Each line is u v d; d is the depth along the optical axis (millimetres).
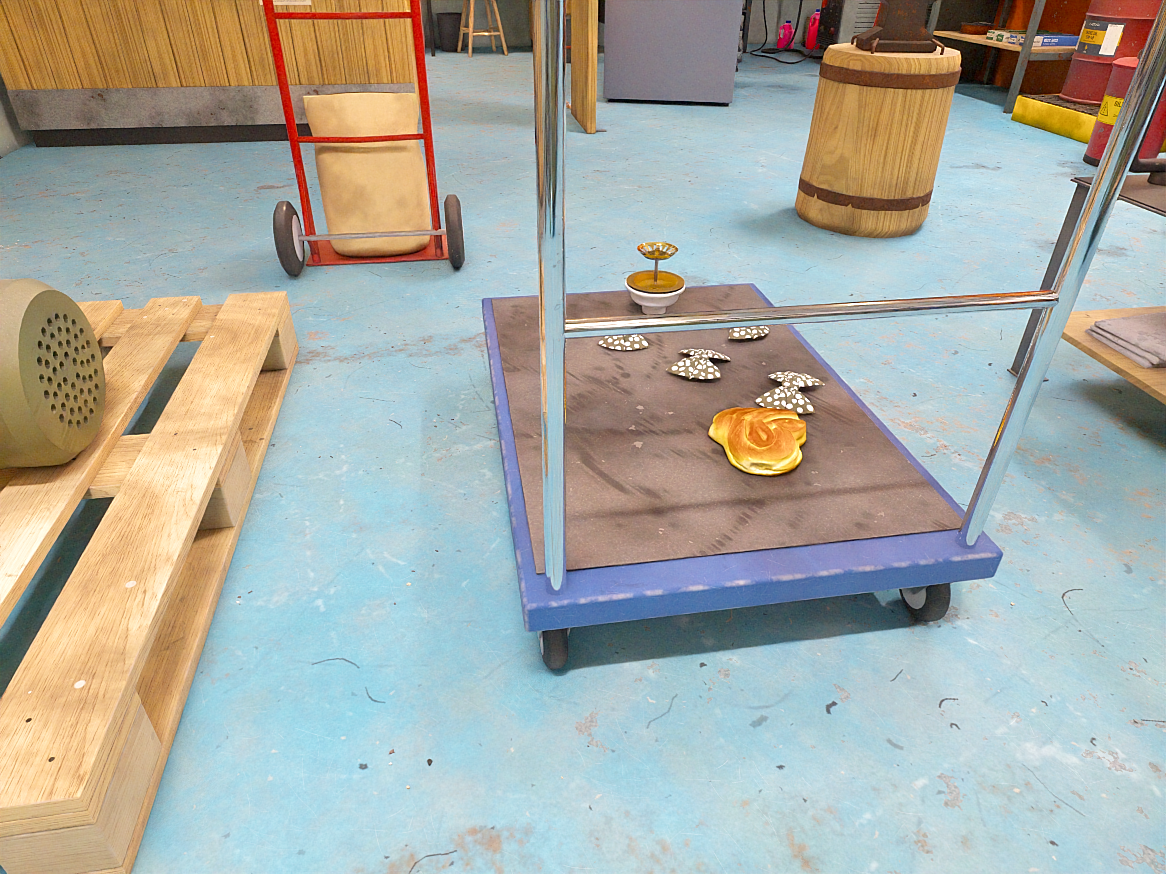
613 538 956
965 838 812
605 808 837
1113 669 1002
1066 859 794
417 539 1208
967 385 1640
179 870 778
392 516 1255
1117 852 801
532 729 920
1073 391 1622
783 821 826
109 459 1173
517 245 2363
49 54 3190
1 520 1015
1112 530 1239
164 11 3174
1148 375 1389
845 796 851
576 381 1294
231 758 884
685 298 1596
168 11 3176
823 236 2457
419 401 1566
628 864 786
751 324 722
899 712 944
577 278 2138
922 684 980
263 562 1161
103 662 819
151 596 901
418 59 1956
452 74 5285
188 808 833
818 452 1120
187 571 1111
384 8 3293
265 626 1053
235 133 3489
